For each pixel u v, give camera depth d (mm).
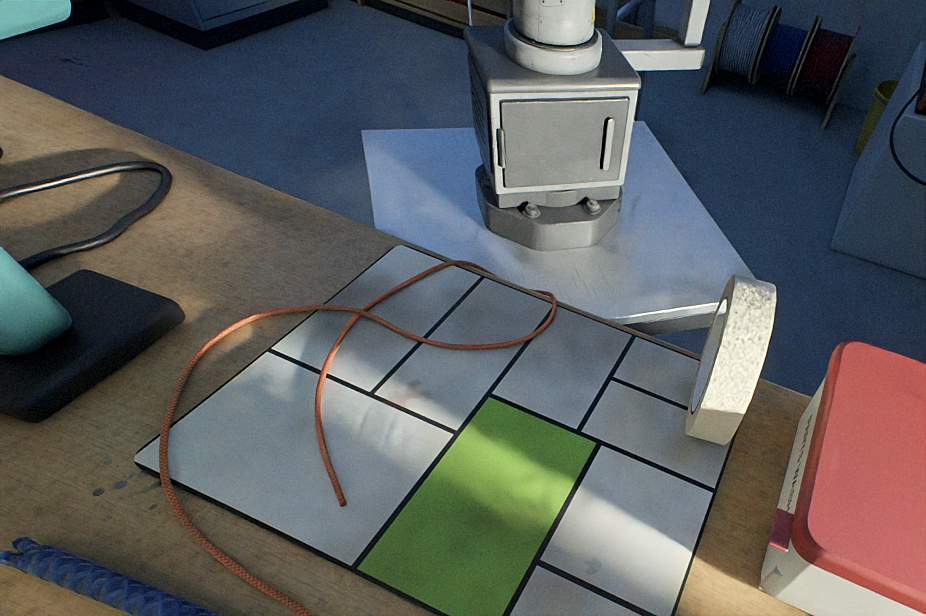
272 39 2676
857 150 2669
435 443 355
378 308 424
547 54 646
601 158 752
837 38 2606
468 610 293
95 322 364
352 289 434
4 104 528
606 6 3113
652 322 765
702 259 833
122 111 2148
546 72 661
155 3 2451
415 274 453
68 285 381
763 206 2288
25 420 332
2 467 320
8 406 324
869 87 2888
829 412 308
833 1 2712
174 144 2068
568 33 643
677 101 2810
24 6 285
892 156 1839
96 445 333
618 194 816
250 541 307
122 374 366
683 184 960
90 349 351
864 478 282
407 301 432
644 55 745
